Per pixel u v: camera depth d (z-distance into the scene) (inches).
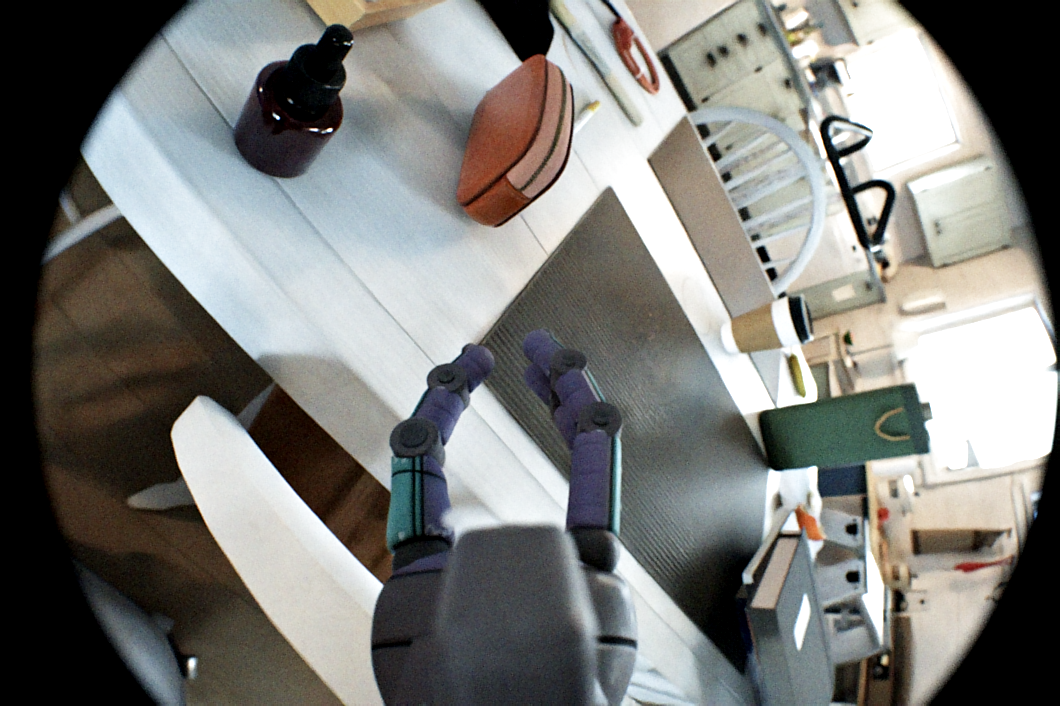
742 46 119.58
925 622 73.71
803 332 20.64
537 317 12.52
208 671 25.61
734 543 18.81
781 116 127.23
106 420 25.08
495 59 14.23
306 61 6.28
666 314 18.87
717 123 136.56
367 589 4.76
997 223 123.82
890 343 132.62
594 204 16.50
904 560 85.60
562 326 13.32
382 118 10.16
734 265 28.46
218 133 7.26
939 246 138.34
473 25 13.79
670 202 22.69
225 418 7.56
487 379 10.61
